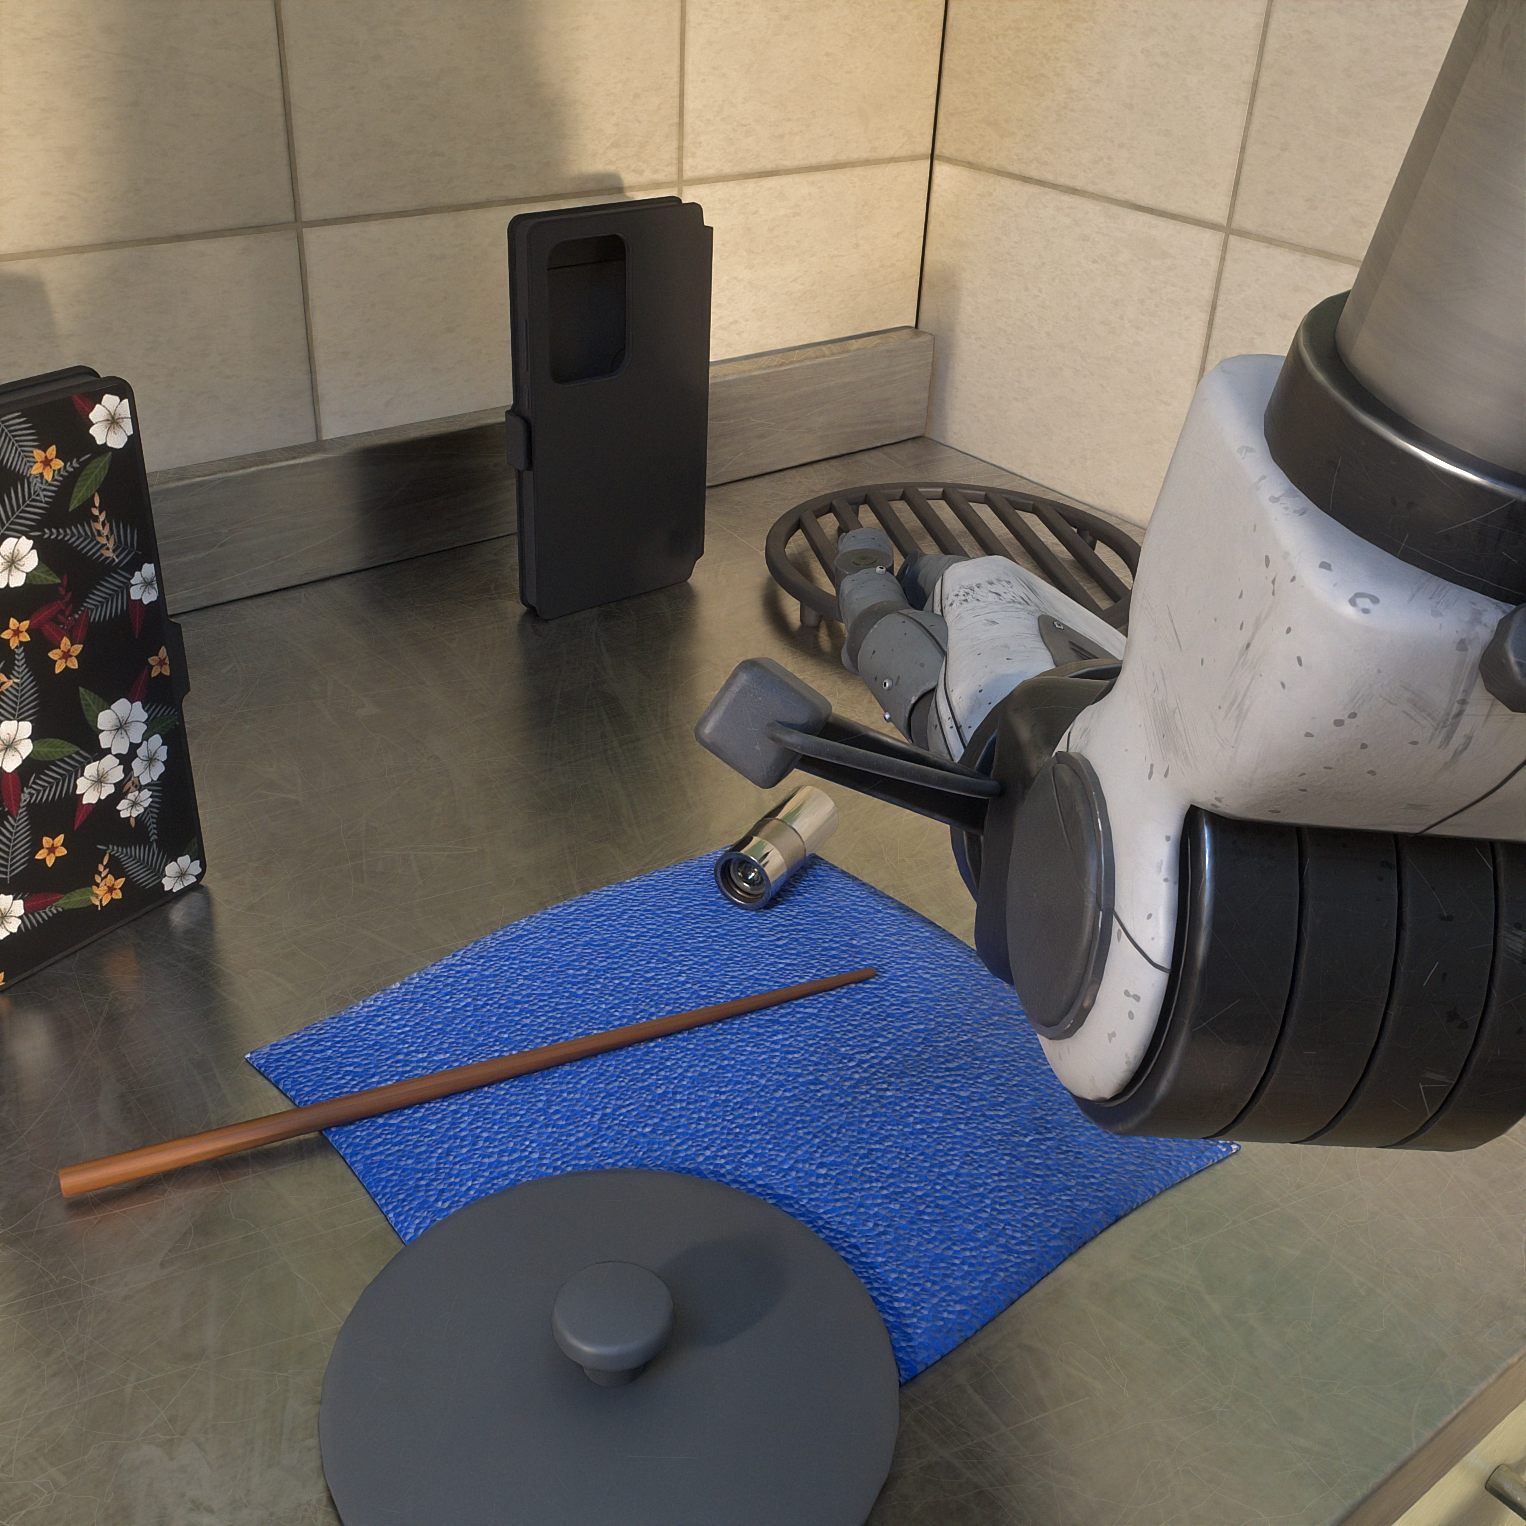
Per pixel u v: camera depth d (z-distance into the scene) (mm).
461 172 729
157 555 477
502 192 745
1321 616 189
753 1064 468
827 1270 394
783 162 836
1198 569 221
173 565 693
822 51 821
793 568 731
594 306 677
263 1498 344
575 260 663
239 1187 420
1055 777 255
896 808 593
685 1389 361
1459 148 178
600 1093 455
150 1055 462
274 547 719
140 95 632
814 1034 481
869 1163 436
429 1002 485
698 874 549
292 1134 430
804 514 788
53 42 606
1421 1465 374
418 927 519
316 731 623
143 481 465
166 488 677
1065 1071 255
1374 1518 368
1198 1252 415
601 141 766
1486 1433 403
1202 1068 229
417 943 512
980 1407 371
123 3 615
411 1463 344
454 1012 481
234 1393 366
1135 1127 243
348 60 676
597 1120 446
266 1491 346
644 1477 342
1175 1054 229
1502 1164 447
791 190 847
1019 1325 392
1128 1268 409
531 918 523
